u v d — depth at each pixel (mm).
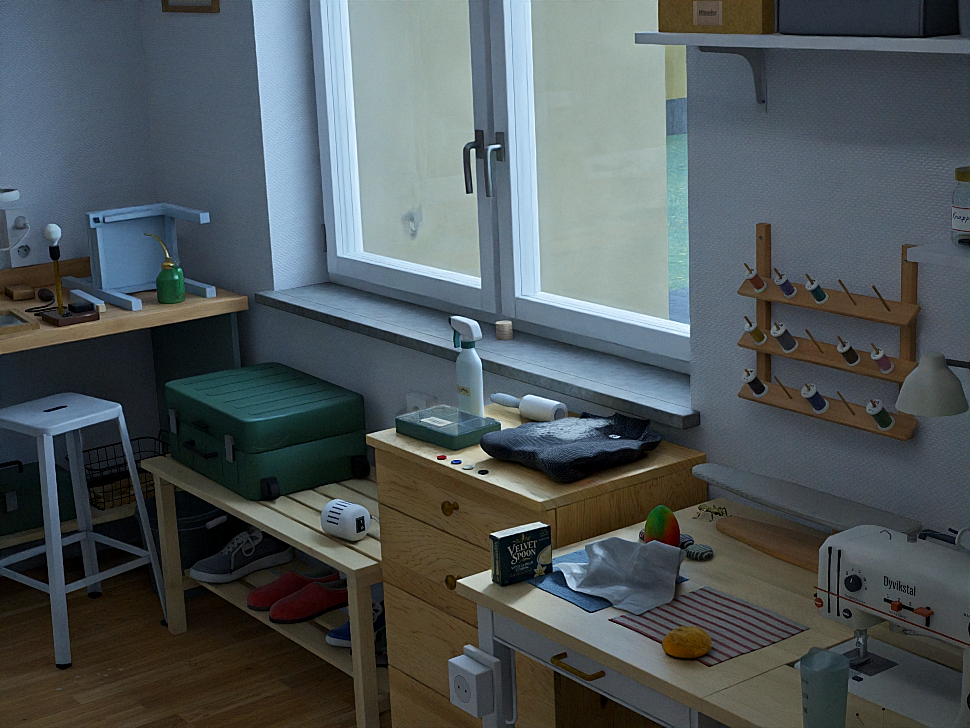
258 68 4482
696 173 3163
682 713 2486
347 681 4218
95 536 4752
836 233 2903
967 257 2440
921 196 2737
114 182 5056
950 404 2422
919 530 2754
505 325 3928
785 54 2923
